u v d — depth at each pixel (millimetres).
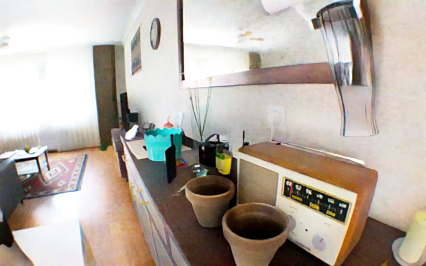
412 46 269
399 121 338
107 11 2577
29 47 3204
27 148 2474
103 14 2657
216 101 1064
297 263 314
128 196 2225
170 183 690
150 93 2402
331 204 273
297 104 615
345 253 262
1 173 1368
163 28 1696
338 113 489
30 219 1573
